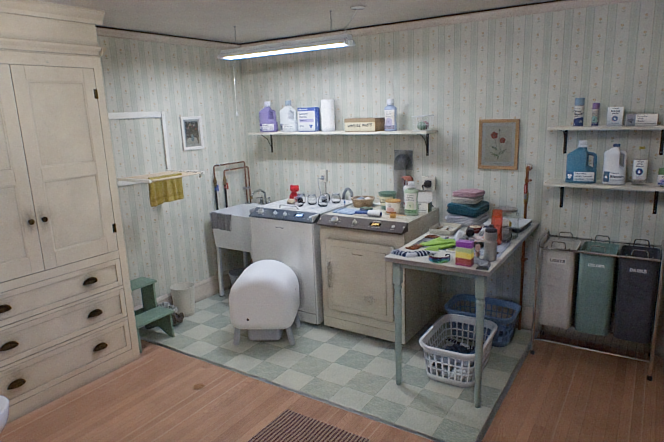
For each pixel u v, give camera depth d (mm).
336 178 4676
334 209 4171
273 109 4915
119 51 3899
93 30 3202
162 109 4283
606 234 3523
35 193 2990
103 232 3394
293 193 4498
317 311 4096
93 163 3281
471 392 3124
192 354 3748
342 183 4650
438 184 4134
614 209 3463
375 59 4212
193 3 3094
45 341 3129
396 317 3131
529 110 3632
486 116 3808
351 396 3129
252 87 5003
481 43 3719
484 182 3921
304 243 4015
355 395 3138
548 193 3678
